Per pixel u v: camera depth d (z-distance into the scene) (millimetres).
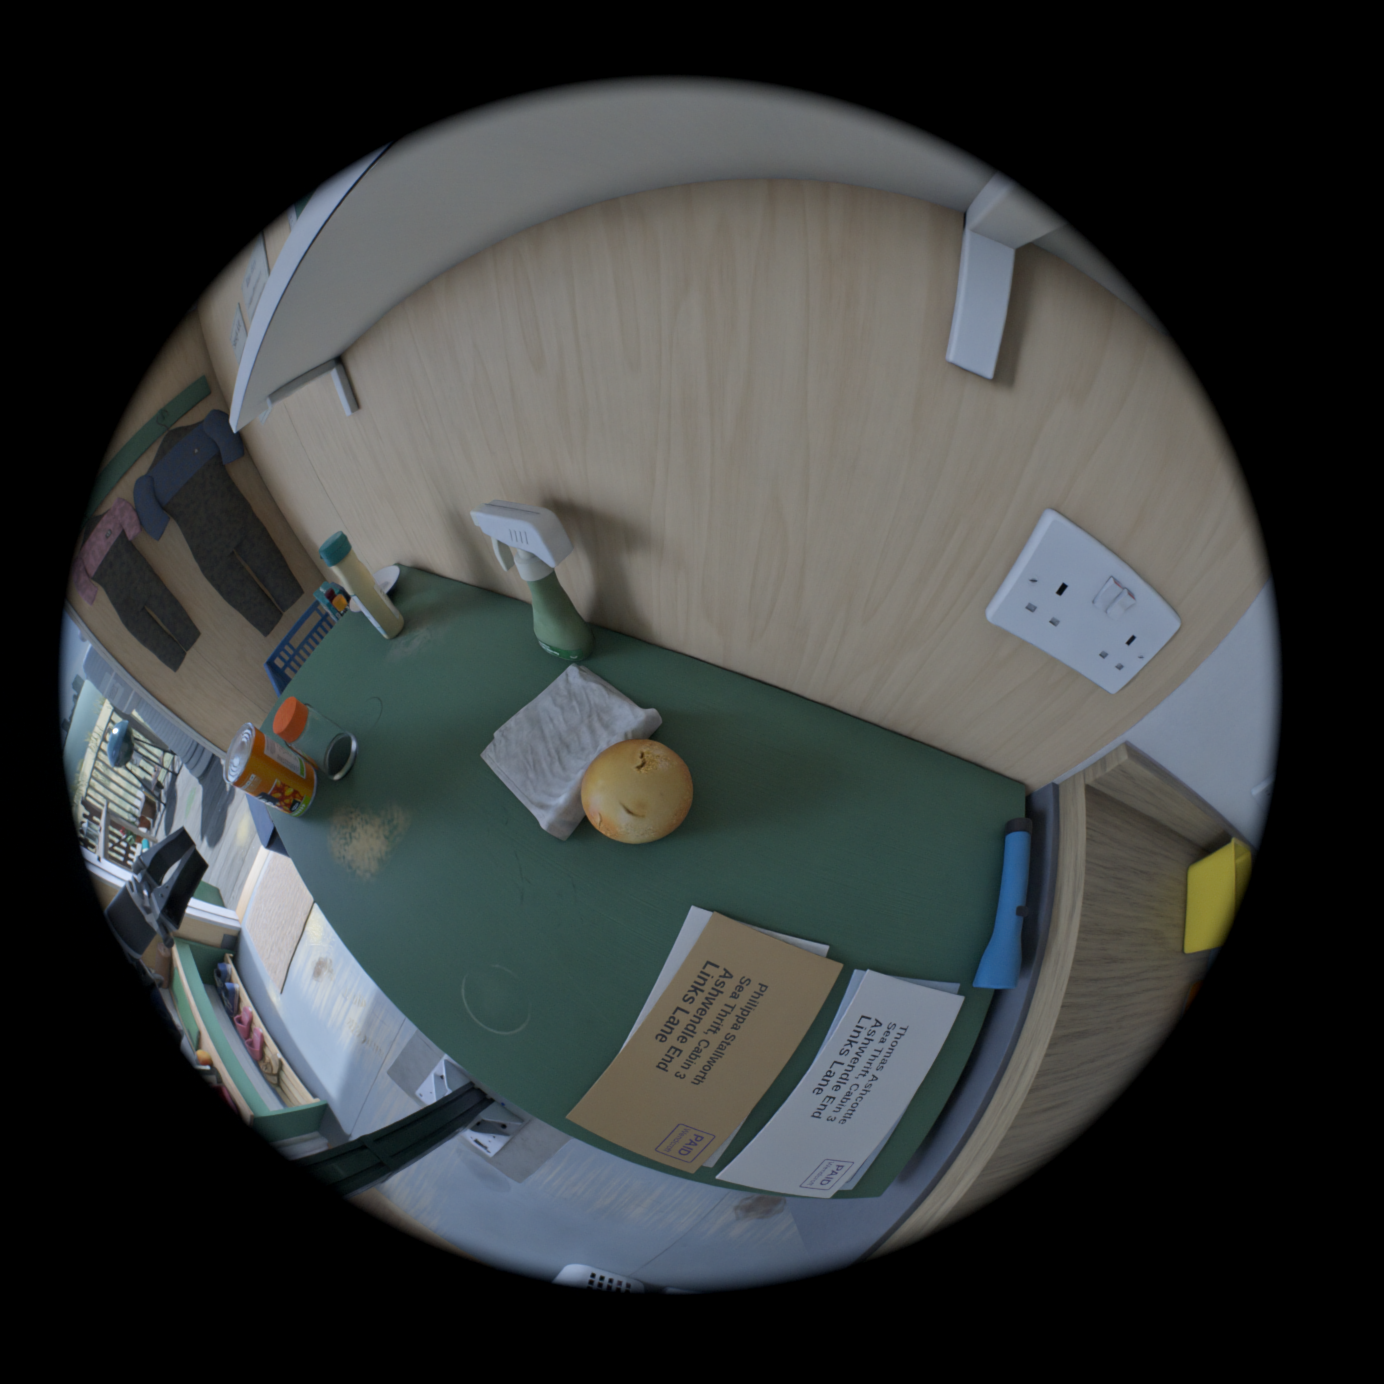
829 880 237
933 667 230
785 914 226
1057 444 78
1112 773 153
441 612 429
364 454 312
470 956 208
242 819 987
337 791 286
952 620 193
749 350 129
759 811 274
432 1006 176
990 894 202
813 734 308
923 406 111
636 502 244
